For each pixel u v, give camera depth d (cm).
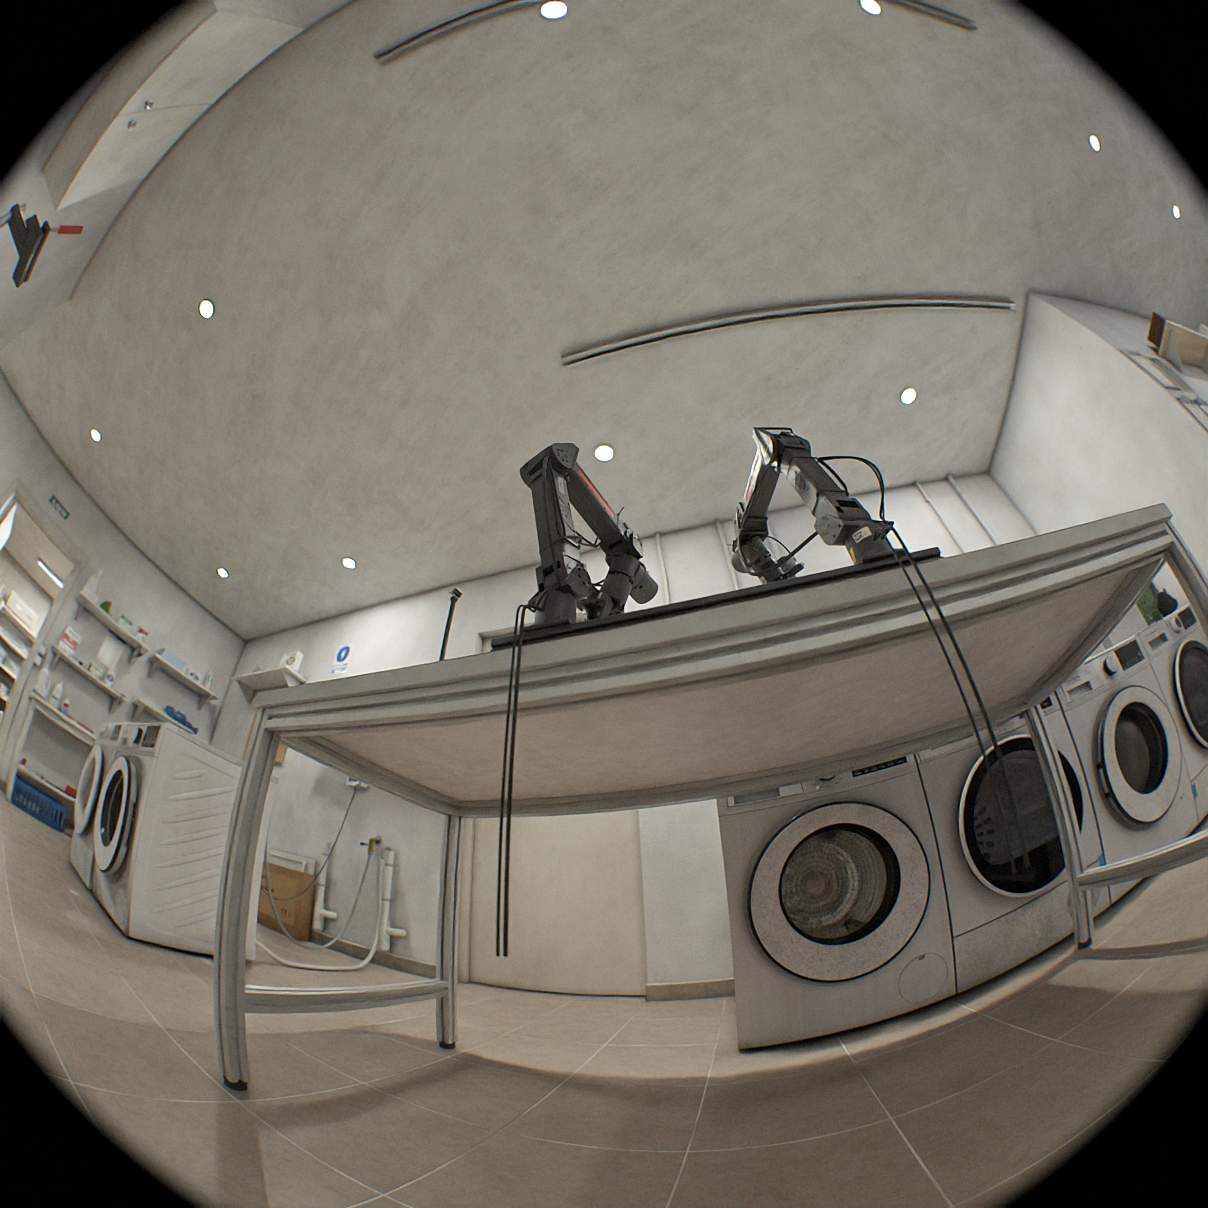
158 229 85.9
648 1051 78.1
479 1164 24.5
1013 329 148.2
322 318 158.0
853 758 96.1
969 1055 28.8
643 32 66.3
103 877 68.0
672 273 157.9
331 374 182.7
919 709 78.9
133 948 49.8
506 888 35.2
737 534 101.3
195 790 107.3
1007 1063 19.4
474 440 224.7
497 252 147.4
